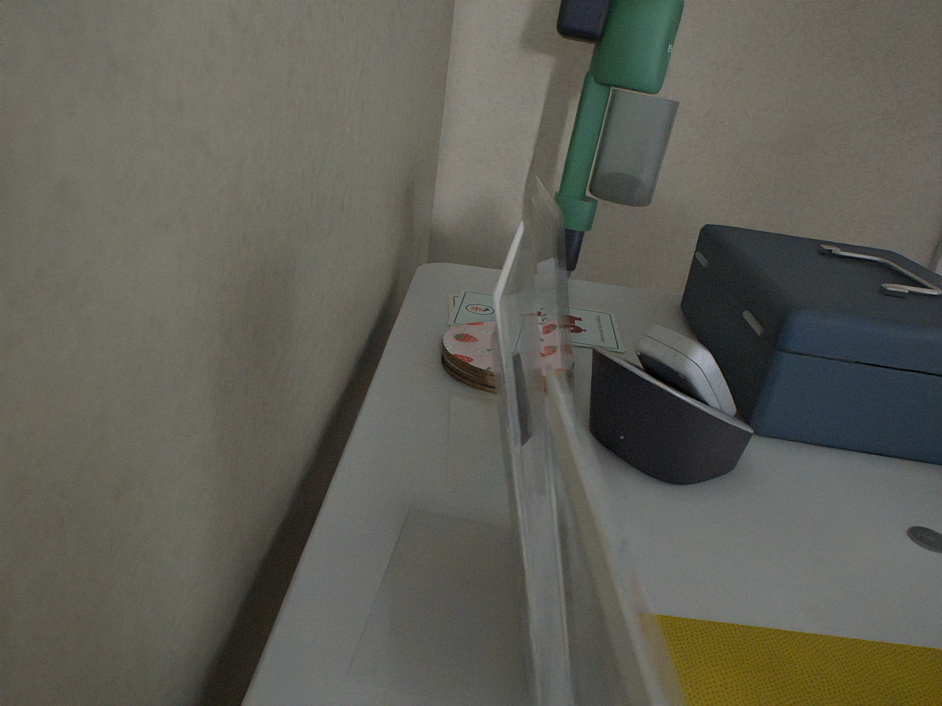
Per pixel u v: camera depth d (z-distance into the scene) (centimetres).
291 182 28.3
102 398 15.4
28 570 13.5
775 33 104.6
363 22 38.6
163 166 16.9
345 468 36.8
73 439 14.5
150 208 16.5
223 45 19.6
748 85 107.5
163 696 21.6
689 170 112.8
